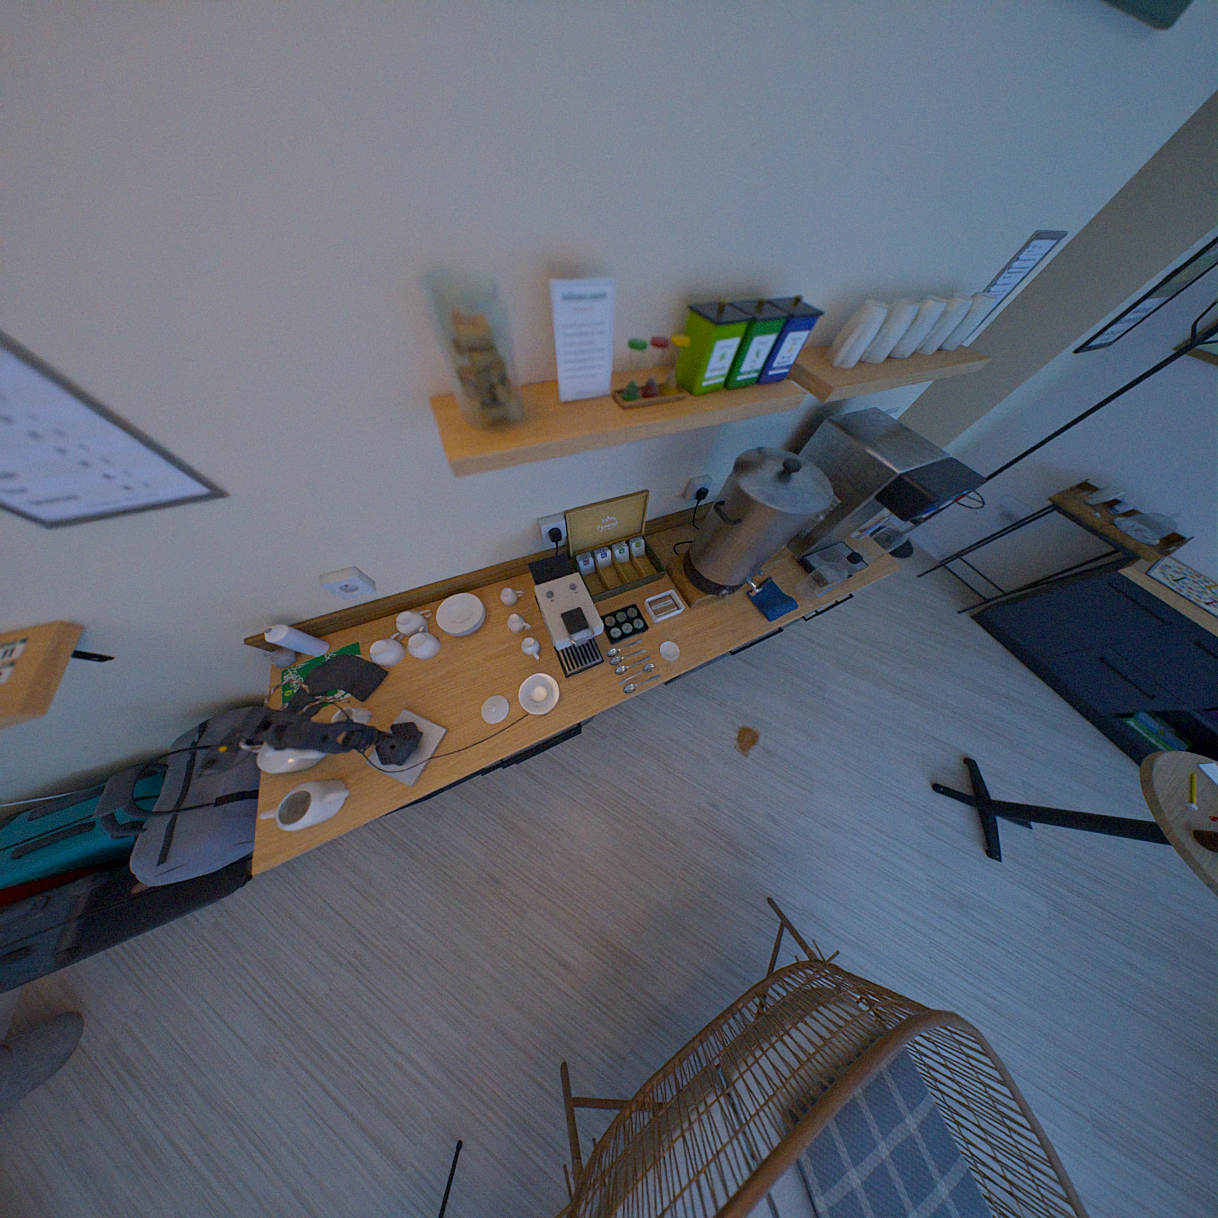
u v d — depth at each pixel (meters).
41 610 0.529
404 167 0.319
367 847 1.305
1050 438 1.677
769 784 1.550
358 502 0.602
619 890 1.297
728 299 0.570
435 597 0.939
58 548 0.467
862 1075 0.619
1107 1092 1.115
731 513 0.690
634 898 1.288
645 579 1.006
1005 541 2.121
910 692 1.871
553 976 1.157
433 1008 1.095
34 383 0.333
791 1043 0.838
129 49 0.231
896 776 1.616
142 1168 0.899
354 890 1.235
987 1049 0.699
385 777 0.712
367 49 0.265
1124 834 1.131
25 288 0.290
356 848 1.301
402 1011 1.086
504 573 0.985
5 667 0.507
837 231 0.549
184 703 0.896
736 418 0.591
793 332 0.542
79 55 0.226
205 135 0.267
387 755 0.663
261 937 1.151
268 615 0.748
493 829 1.370
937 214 0.600
